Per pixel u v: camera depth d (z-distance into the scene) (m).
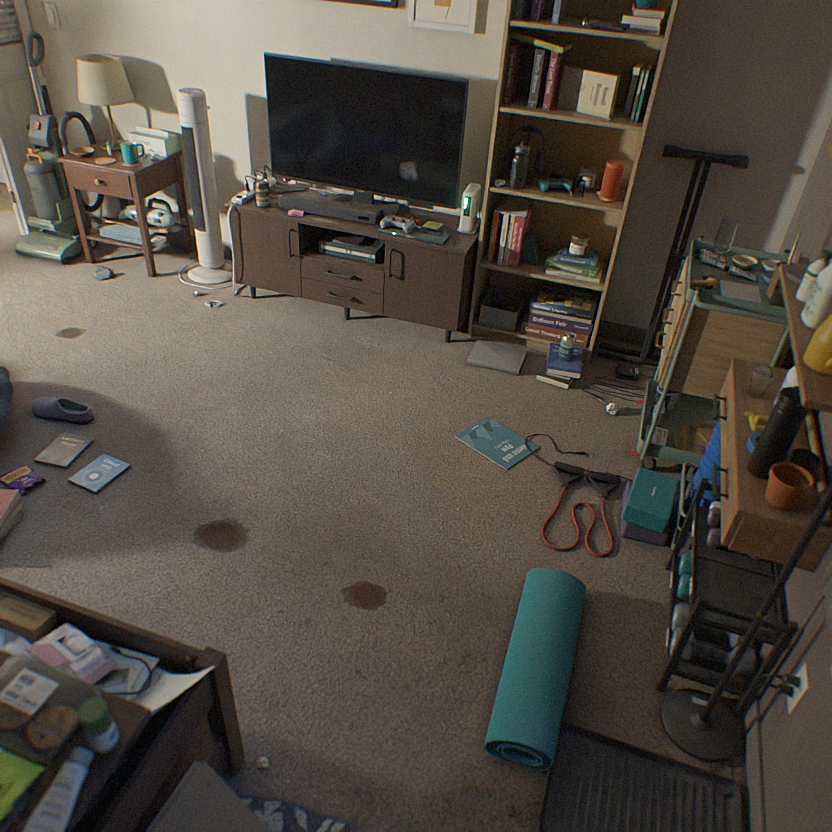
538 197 3.029
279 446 2.781
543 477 2.720
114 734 1.160
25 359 3.167
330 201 3.336
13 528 2.366
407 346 3.436
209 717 1.611
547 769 1.789
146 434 2.795
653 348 3.411
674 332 2.436
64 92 3.882
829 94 2.740
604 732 1.903
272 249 3.450
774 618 1.853
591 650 2.108
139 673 1.538
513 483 2.683
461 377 3.244
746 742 1.890
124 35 3.576
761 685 1.697
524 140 3.192
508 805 1.738
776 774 1.667
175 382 3.089
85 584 2.199
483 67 3.100
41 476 2.560
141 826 1.479
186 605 2.157
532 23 2.667
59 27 3.665
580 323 3.326
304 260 3.424
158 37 3.522
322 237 3.595
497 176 3.197
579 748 1.860
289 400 3.029
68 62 3.769
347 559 2.338
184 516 2.453
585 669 2.055
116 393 3.001
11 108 3.829
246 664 2.007
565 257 3.216
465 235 3.247
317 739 1.844
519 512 2.560
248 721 1.873
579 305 3.341
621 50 2.868
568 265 3.213
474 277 3.339
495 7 2.953
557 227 3.366
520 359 3.341
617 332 3.581
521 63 2.928
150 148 3.721
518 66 2.887
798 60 2.712
